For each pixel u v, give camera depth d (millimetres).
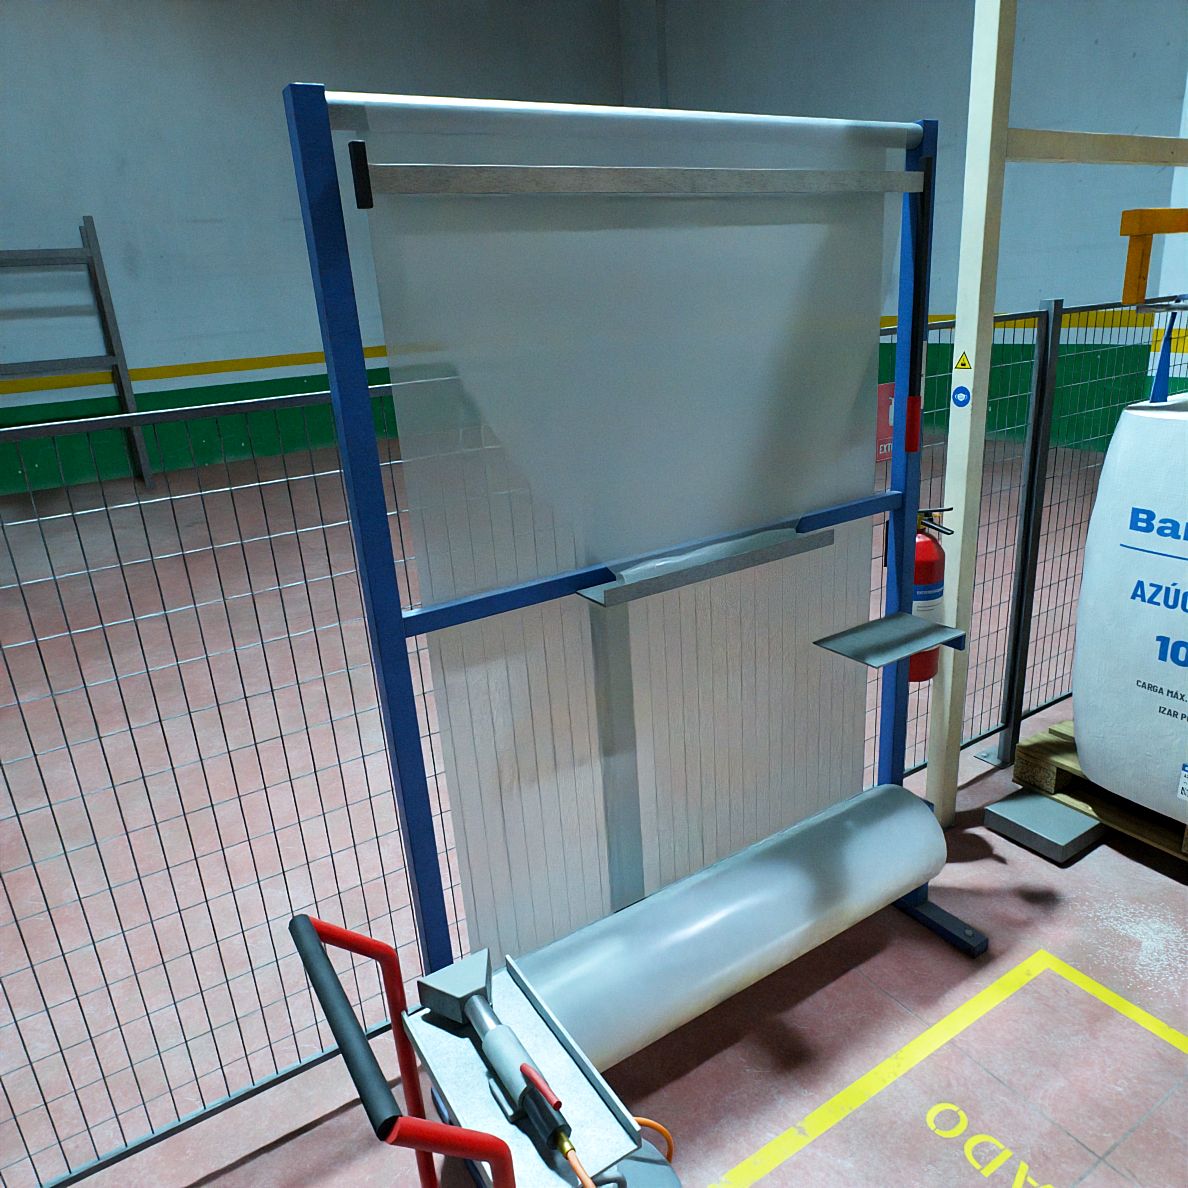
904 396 2074
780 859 2051
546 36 12297
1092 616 2472
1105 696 2485
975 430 2403
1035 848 2654
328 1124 1946
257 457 11604
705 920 1891
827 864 2057
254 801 3283
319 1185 1810
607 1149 985
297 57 10722
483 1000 1146
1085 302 8057
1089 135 2366
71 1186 1844
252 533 7466
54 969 2484
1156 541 2261
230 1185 1823
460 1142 827
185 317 10759
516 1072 1027
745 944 1896
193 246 10620
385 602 1480
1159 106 7193
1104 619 2432
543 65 12374
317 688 4245
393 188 1291
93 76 9705
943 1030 2072
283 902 2701
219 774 3499
